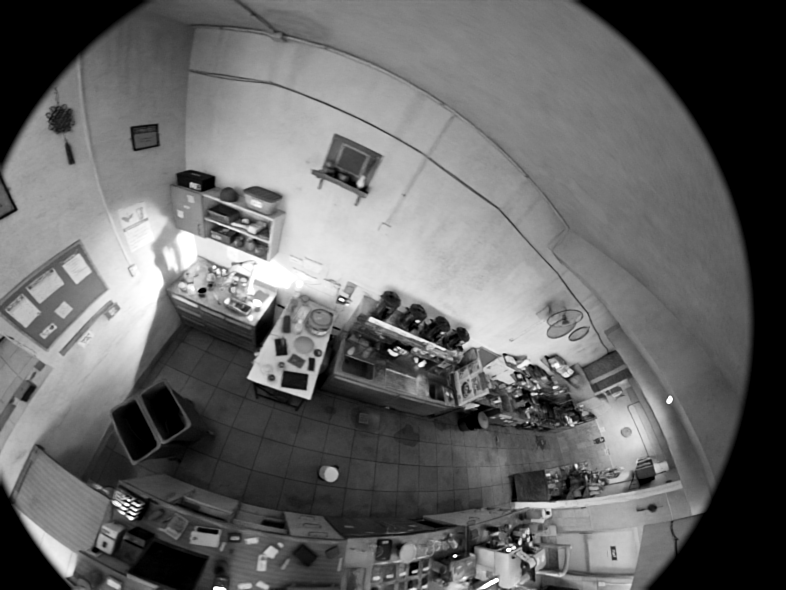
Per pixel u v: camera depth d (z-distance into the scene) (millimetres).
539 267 1534
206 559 573
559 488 2117
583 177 478
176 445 1222
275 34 467
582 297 1639
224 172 1255
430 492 2318
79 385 783
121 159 619
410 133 988
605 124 196
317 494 1822
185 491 1066
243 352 2466
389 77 730
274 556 819
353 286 2092
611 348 2162
